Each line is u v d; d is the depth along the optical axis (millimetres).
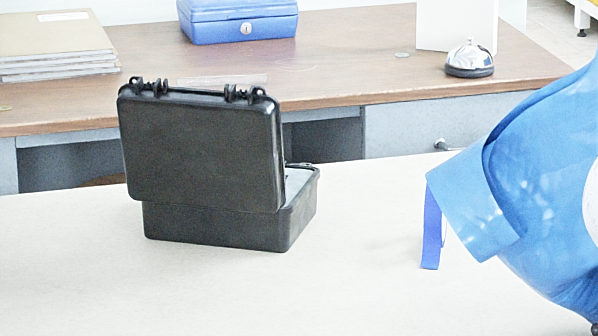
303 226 2433
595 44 5874
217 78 2995
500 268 2325
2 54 2961
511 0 3527
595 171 1506
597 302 2084
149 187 2331
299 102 2895
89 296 2245
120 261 2349
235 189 2297
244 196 2299
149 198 2341
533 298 2237
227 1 3182
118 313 2197
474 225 1960
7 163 2825
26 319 2181
